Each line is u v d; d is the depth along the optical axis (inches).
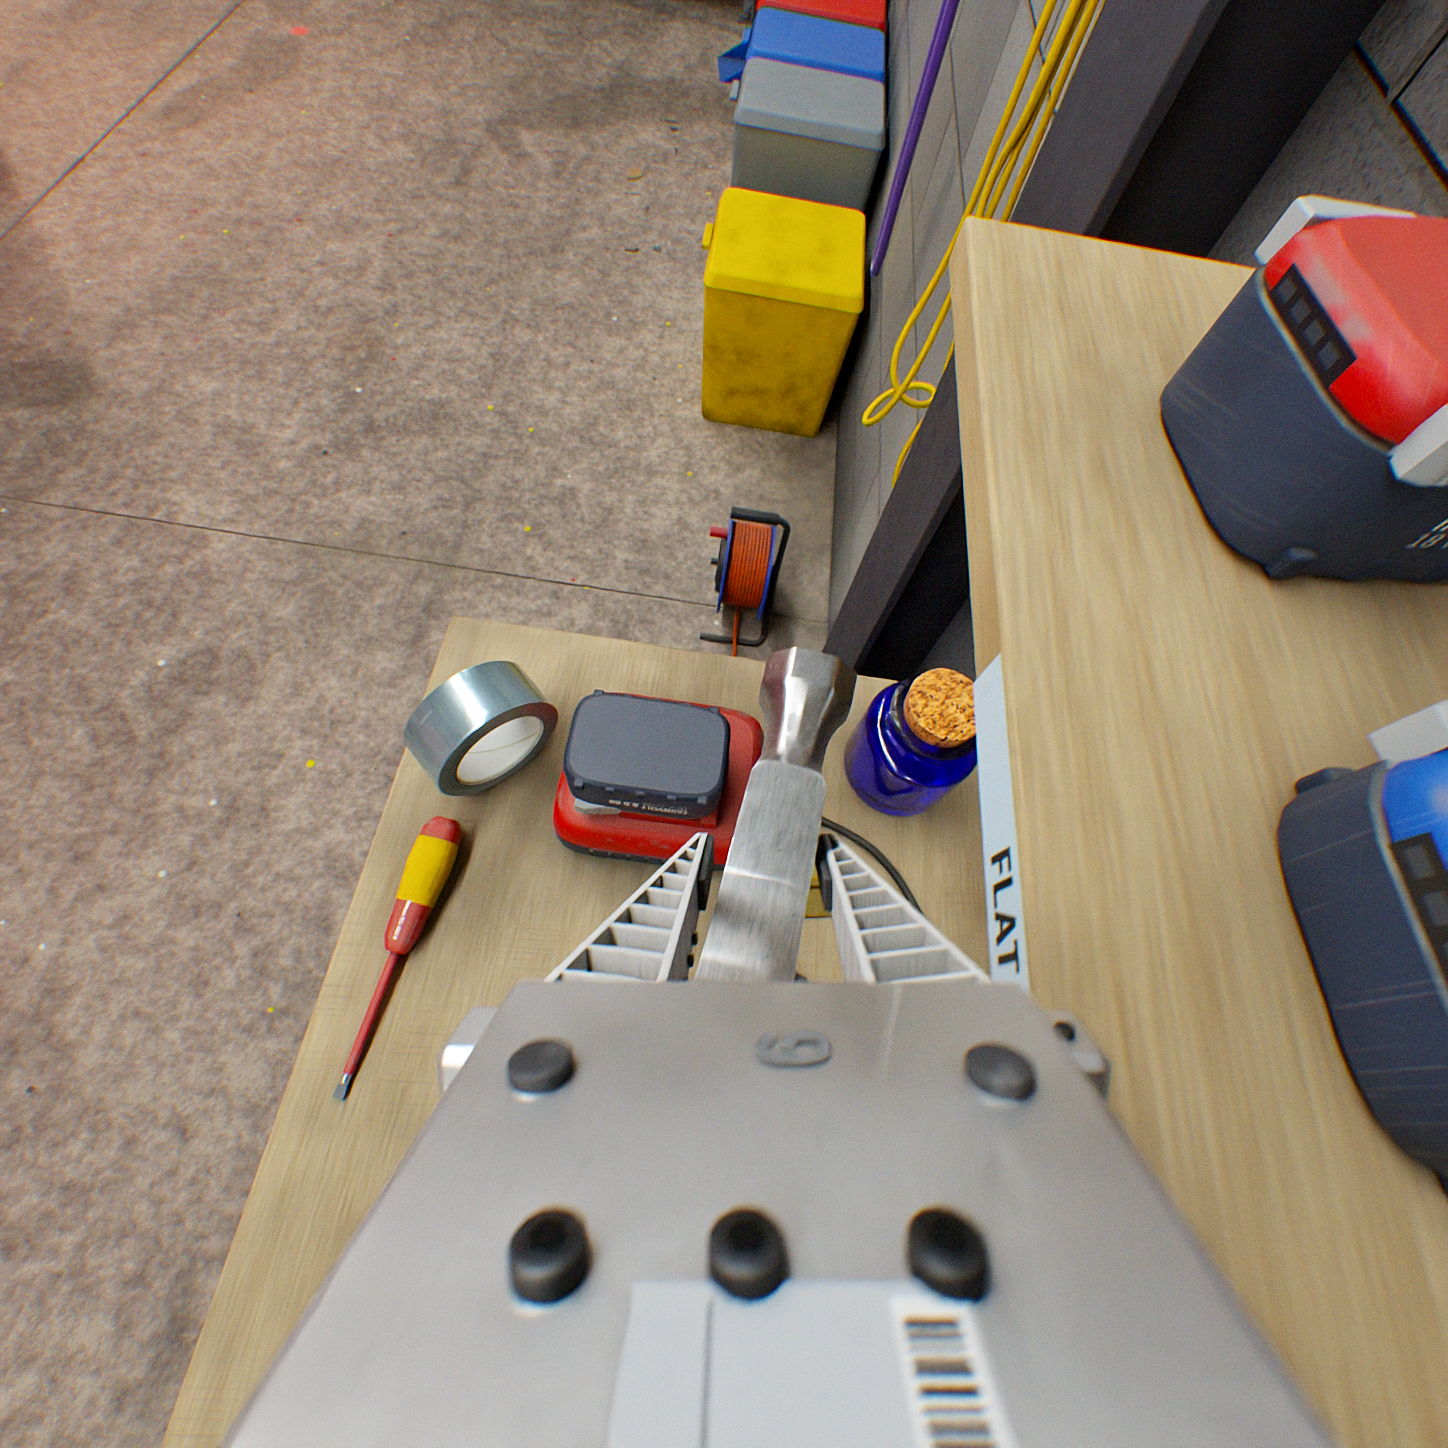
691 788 19.62
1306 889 5.56
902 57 76.81
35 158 91.01
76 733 58.33
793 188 76.97
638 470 78.53
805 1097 2.43
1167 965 5.46
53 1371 41.38
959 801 25.77
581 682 26.21
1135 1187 2.04
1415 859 4.76
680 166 107.47
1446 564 7.27
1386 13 14.72
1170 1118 4.97
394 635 65.78
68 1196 45.02
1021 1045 2.69
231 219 89.97
